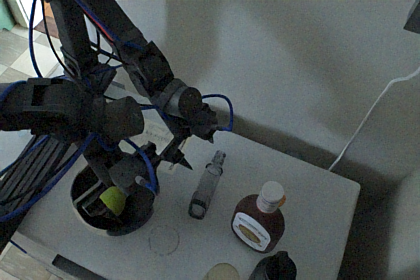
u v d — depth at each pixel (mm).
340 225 931
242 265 875
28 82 544
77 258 874
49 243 890
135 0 947
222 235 910
